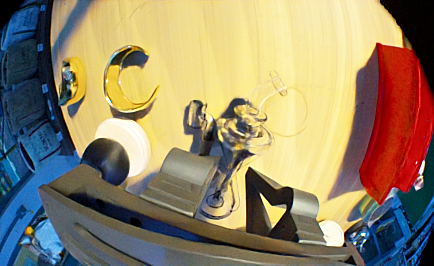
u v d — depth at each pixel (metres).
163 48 0.116
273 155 0.163
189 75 0.130
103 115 0.169
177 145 0.178
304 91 0.115
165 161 0.063
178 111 0.153
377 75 0.066
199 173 0.062
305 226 0.052
